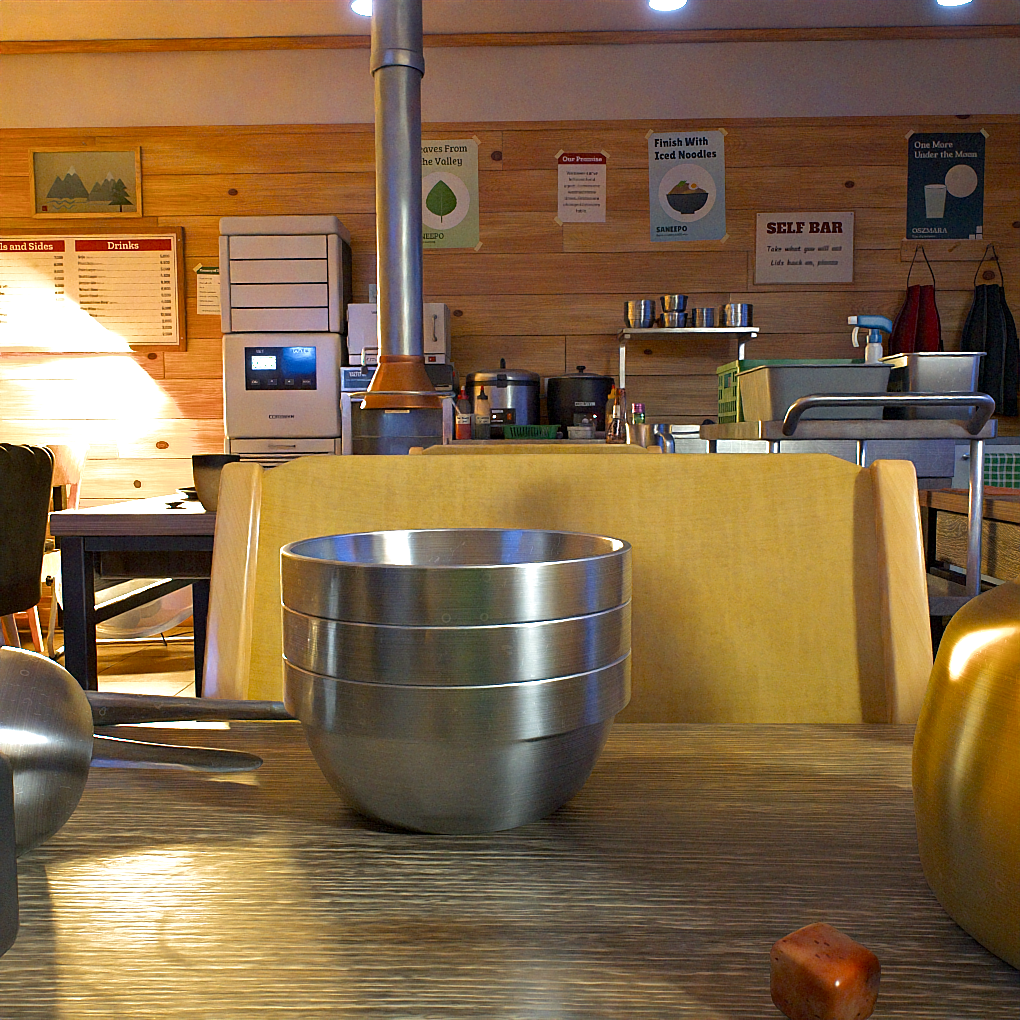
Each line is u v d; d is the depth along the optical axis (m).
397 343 2.101
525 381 4.006
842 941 0.229
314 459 0.626
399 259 2.088
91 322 4.429
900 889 0.296
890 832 0.338
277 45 4.288
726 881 0.302
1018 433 4.372
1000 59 4.258
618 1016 0.232
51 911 0.285
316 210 4.380
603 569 0.332
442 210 4.363
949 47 4.260
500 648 0.311
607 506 0.624
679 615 0.603
